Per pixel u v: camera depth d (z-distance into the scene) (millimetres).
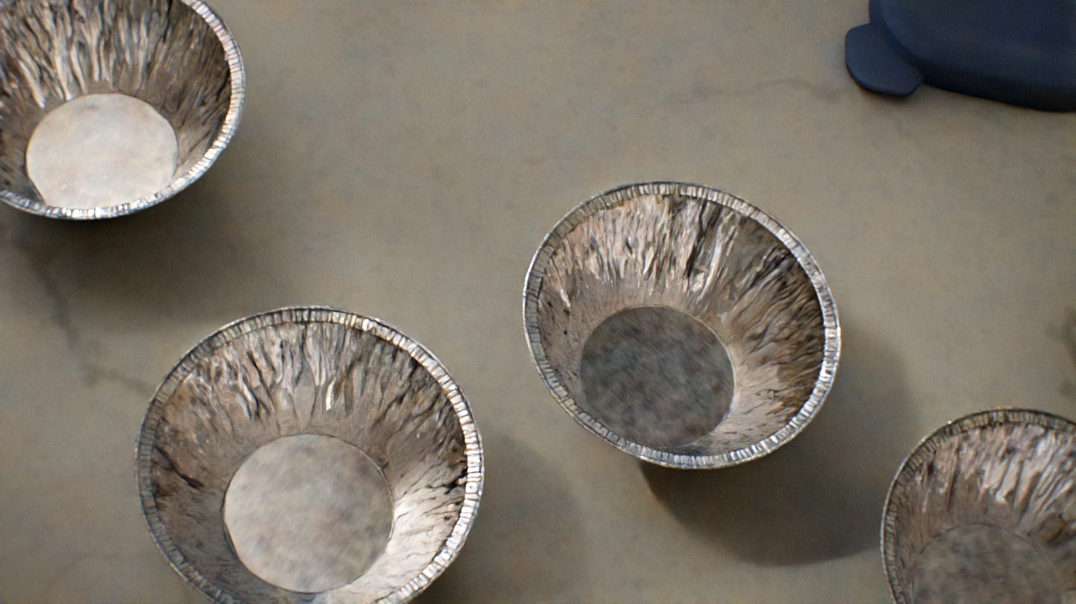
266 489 496
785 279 517
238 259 533
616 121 577
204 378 474
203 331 519
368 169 555
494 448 513
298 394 497
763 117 586
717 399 530
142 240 532
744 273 527
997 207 581
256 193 545
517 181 560
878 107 595
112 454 496
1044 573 515
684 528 508
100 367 509
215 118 523
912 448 531
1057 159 595
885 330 550
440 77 577
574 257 513
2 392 500
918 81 594
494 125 570
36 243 526
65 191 536
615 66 588
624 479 513
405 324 529
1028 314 561
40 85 542
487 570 493
